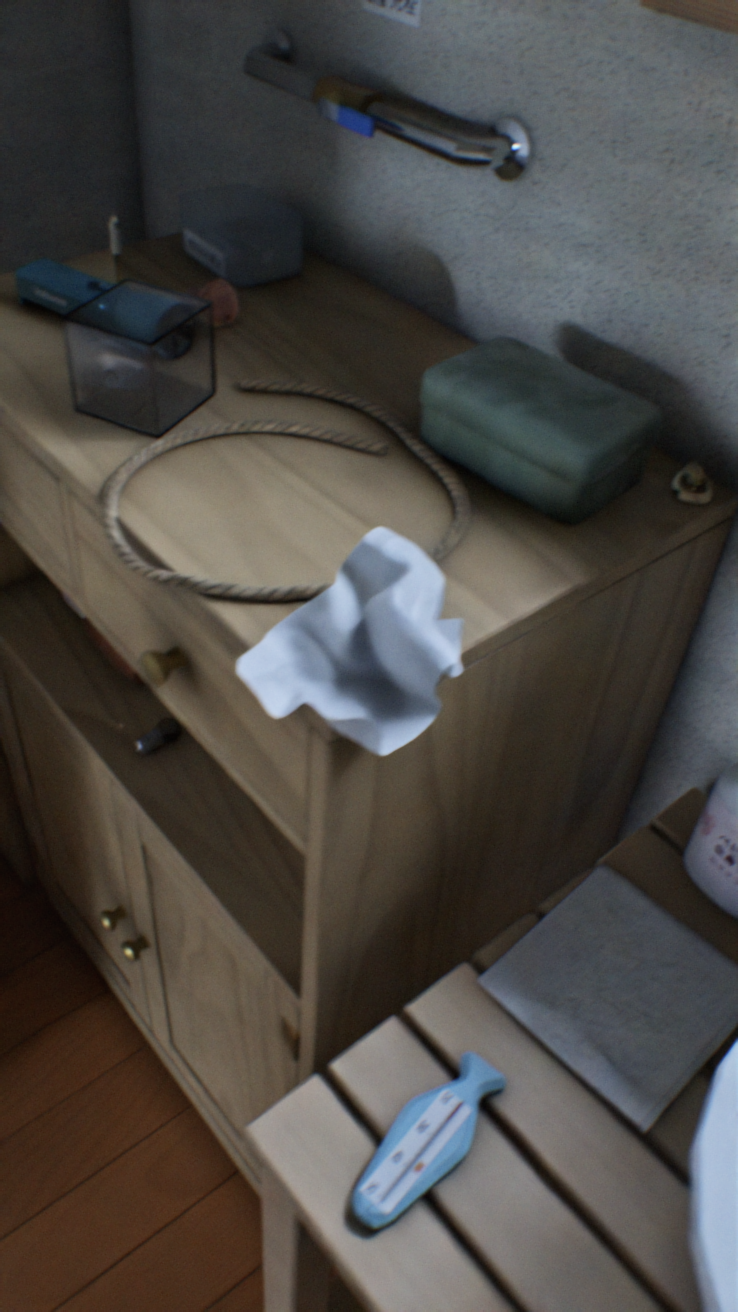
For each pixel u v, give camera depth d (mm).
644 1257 620
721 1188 428
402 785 667
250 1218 1232
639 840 850
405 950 837
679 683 897
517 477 720
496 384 730
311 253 1024
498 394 720
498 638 638
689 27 652
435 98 839
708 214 696
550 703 745
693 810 877
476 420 720
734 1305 396
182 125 1132
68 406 789
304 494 723
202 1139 1296
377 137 909
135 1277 1177
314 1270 796
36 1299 1153
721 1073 466
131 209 1259
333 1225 623
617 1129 676
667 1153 669
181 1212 1232
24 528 862
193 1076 1231
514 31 754
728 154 668
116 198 1238
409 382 847
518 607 649
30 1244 1194
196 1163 1274
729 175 673
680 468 779
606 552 696
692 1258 621
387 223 945
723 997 742
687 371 762
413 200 907
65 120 1145
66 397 798
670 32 663
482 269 878
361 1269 606
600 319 804
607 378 822
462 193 860
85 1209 1227
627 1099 683
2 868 1567
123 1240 1205
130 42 1141
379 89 883
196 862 893
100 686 1037
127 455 745
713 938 787
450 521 711
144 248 1010
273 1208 720
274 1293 856
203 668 682
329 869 668
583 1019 725
